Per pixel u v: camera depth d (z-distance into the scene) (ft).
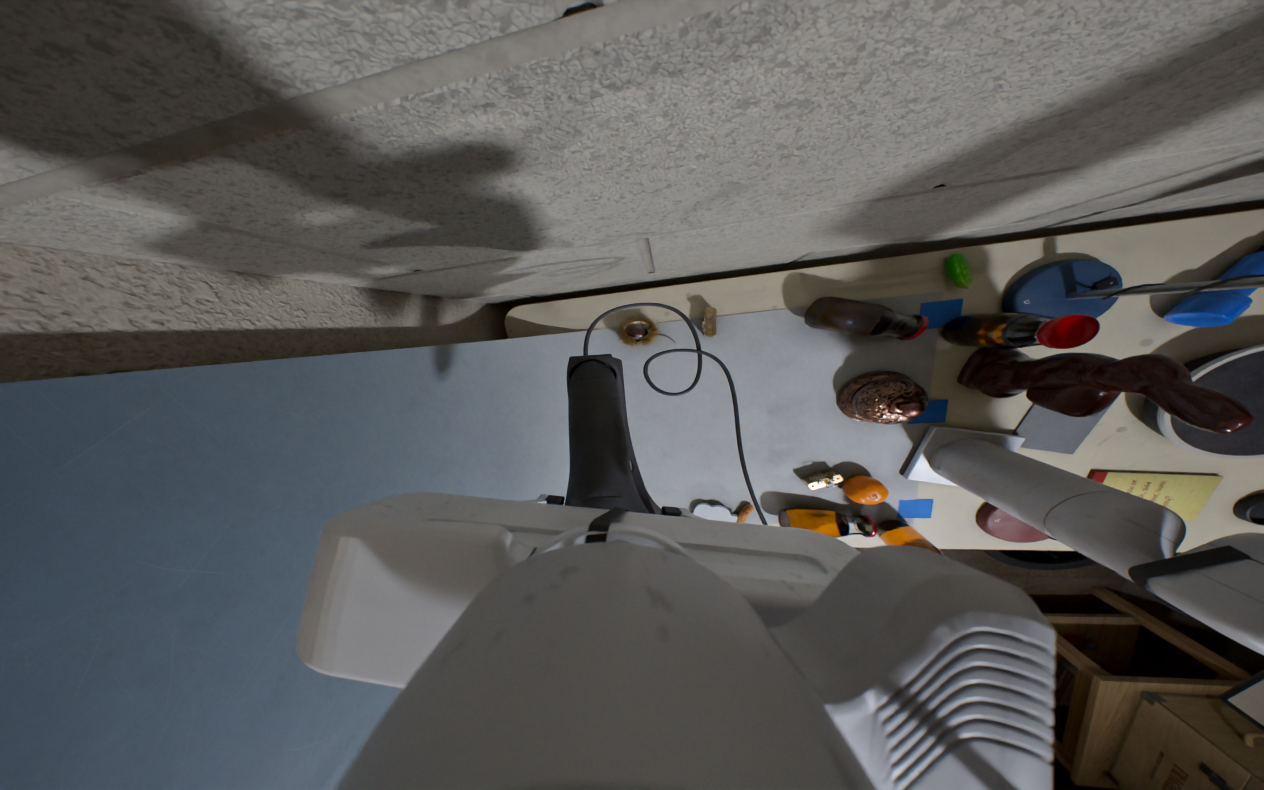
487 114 0.356
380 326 1.215
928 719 0.182
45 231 0.510
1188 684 3.239
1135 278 1.418
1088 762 3.741
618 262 1.202
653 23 0.274
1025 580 4.498
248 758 0.673
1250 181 1.008
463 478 1.418
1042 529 1.252
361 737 0.891
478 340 1.833
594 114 0.375
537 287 1.576
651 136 0.430
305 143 0.371
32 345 0.545
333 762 0.820
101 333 0.613
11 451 0.472
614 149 0.451
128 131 0.325
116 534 0.550
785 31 0.292
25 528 0.476
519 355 1.765
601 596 0.180
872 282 1.573
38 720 0.469
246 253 0.699
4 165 0.354
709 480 2.051
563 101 0.349
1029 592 4.547
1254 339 1.424
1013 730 0.177
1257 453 1.445
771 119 0.421
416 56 0.277
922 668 0.187
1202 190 1.057
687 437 1.979
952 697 0.182
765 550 0.412
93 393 0.544
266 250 0.694
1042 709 0.178
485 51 0.290
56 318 0.570
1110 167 0.745
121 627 0.544
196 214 0.507
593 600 0.176
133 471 0.574
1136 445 1.627
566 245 0.901
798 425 1.851
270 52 0.260
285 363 0.818
